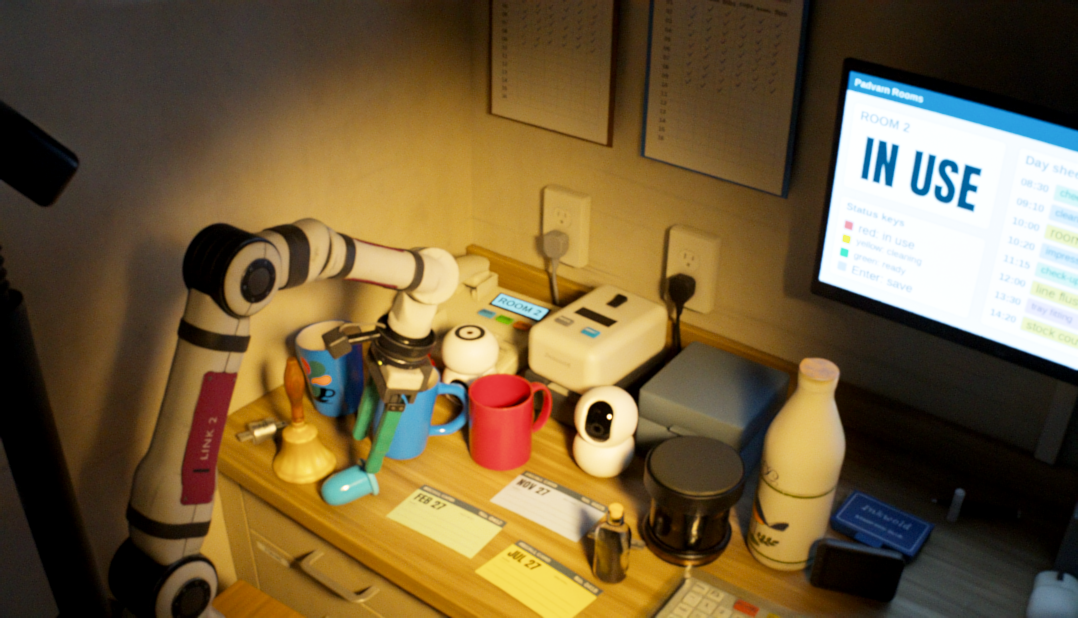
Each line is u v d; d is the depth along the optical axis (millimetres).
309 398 1461
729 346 1491
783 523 1134
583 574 1169
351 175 1479
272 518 1378
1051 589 1078
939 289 1172
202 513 903
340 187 1469
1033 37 1077
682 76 1372
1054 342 1103
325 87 1382
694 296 1488
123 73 1120
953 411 1324
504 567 1175
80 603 943
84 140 1107
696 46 1340
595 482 1313
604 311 1432
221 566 1505
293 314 1472
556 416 1417
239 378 1423
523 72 1535
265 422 1362
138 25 1115
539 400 1428
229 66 1240
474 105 1640
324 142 1415
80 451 1232
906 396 1361
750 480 1318
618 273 1593
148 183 1199
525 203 1655
